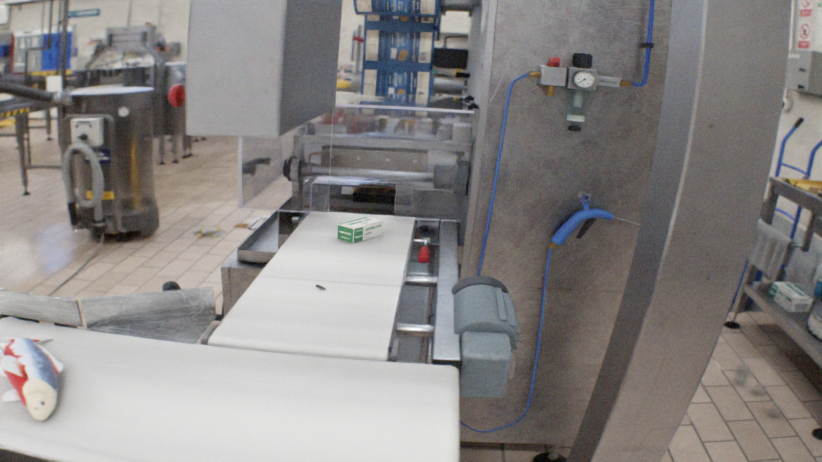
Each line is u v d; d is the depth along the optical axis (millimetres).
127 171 3174
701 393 2021
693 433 1769
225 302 1415
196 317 781
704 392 2027
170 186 4713
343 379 654
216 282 2881
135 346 689
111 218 3205
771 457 1594
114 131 2943
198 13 695
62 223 3647
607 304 1351
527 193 1262
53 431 501
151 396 587
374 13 1536
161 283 2823
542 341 1400
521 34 1133
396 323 797
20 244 3213
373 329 769
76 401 559
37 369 545
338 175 1396
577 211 1244
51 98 2965
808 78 2588
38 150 6227
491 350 717
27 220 3671
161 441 513
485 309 800
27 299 711
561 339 1395
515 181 1254
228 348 705
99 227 3042
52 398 528
